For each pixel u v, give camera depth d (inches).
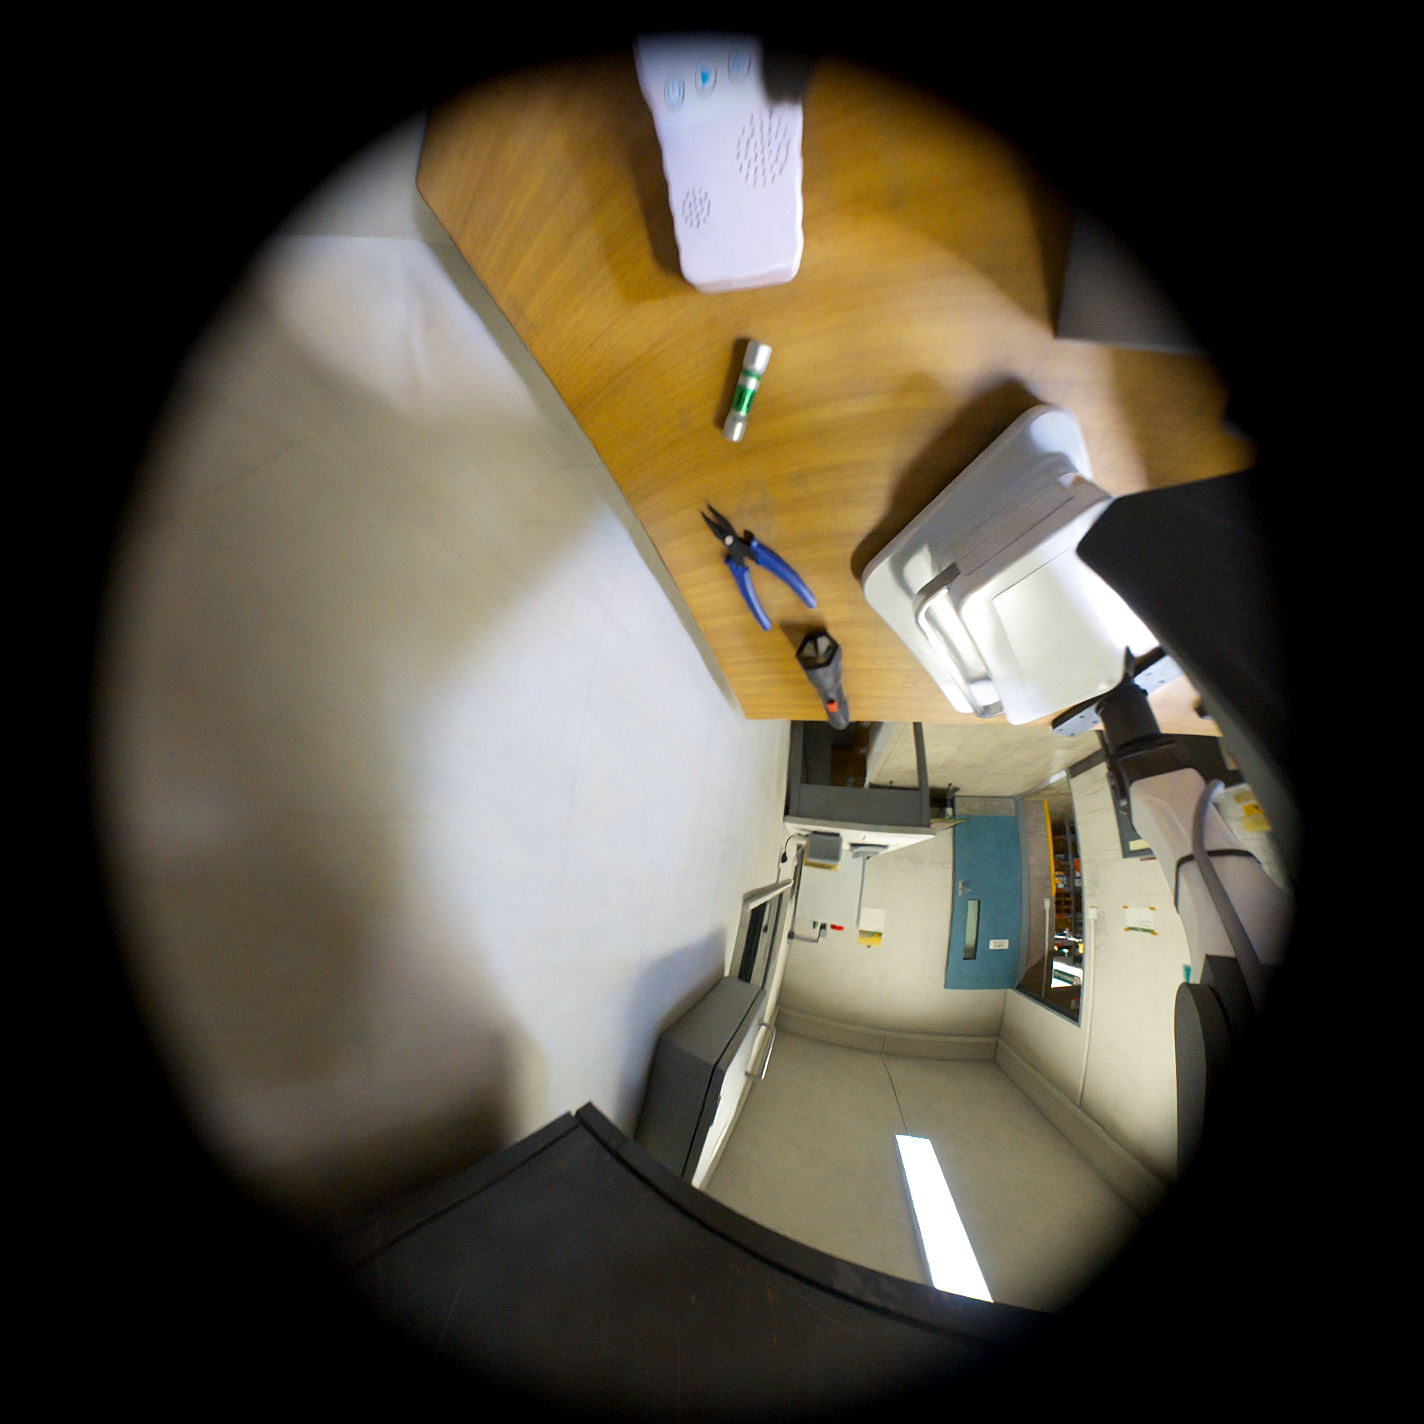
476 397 2.64
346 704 2.06
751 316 2.09
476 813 4.42
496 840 4.81
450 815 3.88
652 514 6.86
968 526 3.47
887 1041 62.67
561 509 5.73
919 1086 38.28
